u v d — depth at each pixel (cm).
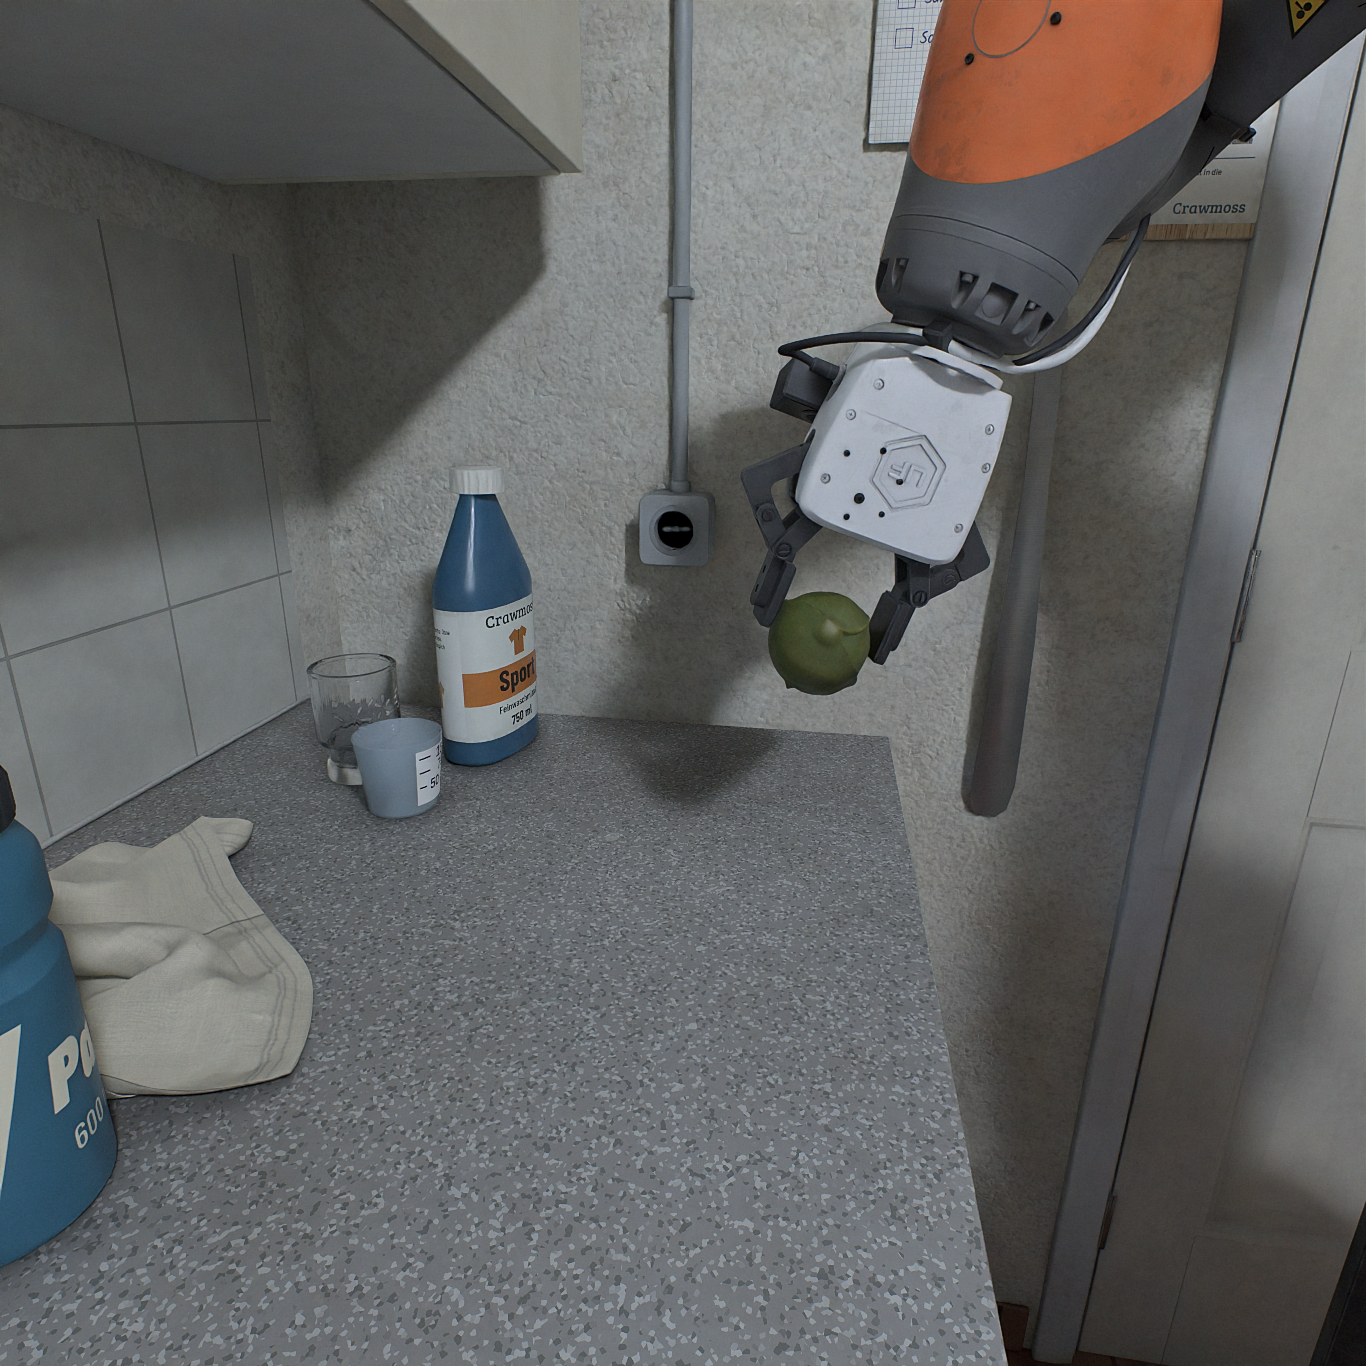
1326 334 73.3
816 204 76.2
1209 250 72.6
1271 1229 103.7
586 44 75.2
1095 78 36.2
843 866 59.1
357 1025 43.5
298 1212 33.4
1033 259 39.7
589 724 84.7
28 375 57.1
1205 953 92.7
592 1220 33.2
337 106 54.0
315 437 90.1
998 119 37.9
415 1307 30.0
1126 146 38.1
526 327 83.5
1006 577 83.6
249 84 50.4
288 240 83.8
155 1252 31.8
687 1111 38.4
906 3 69.9
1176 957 93.4
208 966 44.0
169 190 68.5
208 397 73.9
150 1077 39.5
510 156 64.5
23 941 29.8
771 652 48.0
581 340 83.1
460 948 49.7
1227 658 82.7
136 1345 28.7
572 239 80.4
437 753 65.4
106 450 63.7
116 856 56.5
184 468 71.6
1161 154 39.5
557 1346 28.8
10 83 50.7
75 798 62.8
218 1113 38.0
